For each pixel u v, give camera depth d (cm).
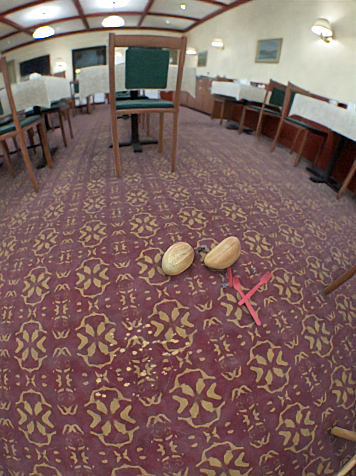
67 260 67.7
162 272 67.9
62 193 101.8
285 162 174.0
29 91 75.2
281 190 123.0
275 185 127.6
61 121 147.2
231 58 266.5
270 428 30.4
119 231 81.4
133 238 78.9
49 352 42.3
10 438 18.6
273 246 81.2
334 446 20.1
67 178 115.8
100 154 148.4
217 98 269.4
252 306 59.6
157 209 94.3
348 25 56.9
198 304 59.7
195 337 51.6
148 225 85.4
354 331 49.4
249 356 47.2
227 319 56.1
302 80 159.9
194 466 23.8
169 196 103.6
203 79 312.9
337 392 34.2
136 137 160.4
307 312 57.4
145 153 151.1
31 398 30.6
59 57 342.3
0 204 92.5
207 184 116.9
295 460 20.8
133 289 61.9
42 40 268.9
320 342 48.4
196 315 56.8
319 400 33.8
